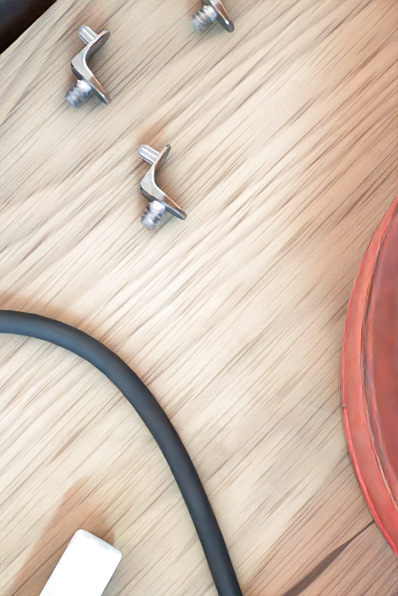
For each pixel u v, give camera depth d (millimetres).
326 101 436
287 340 423
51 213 429
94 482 416
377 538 413
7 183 431
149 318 424
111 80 437
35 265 427
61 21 440
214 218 429
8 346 422
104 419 419
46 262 427
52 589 398
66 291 425
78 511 414
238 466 417
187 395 420
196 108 435
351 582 411
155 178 431
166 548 413
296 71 438
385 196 431
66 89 436
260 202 430
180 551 412
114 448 417
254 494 415
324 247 428
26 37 439
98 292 425
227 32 440
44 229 429
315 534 414
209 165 432
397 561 412
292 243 428
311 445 418
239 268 427
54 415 419
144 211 423
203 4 441
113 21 440
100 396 420
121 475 416
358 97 436
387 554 413
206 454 417
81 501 415
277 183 432
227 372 422
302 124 435
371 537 413
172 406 420
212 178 432
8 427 418
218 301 425
